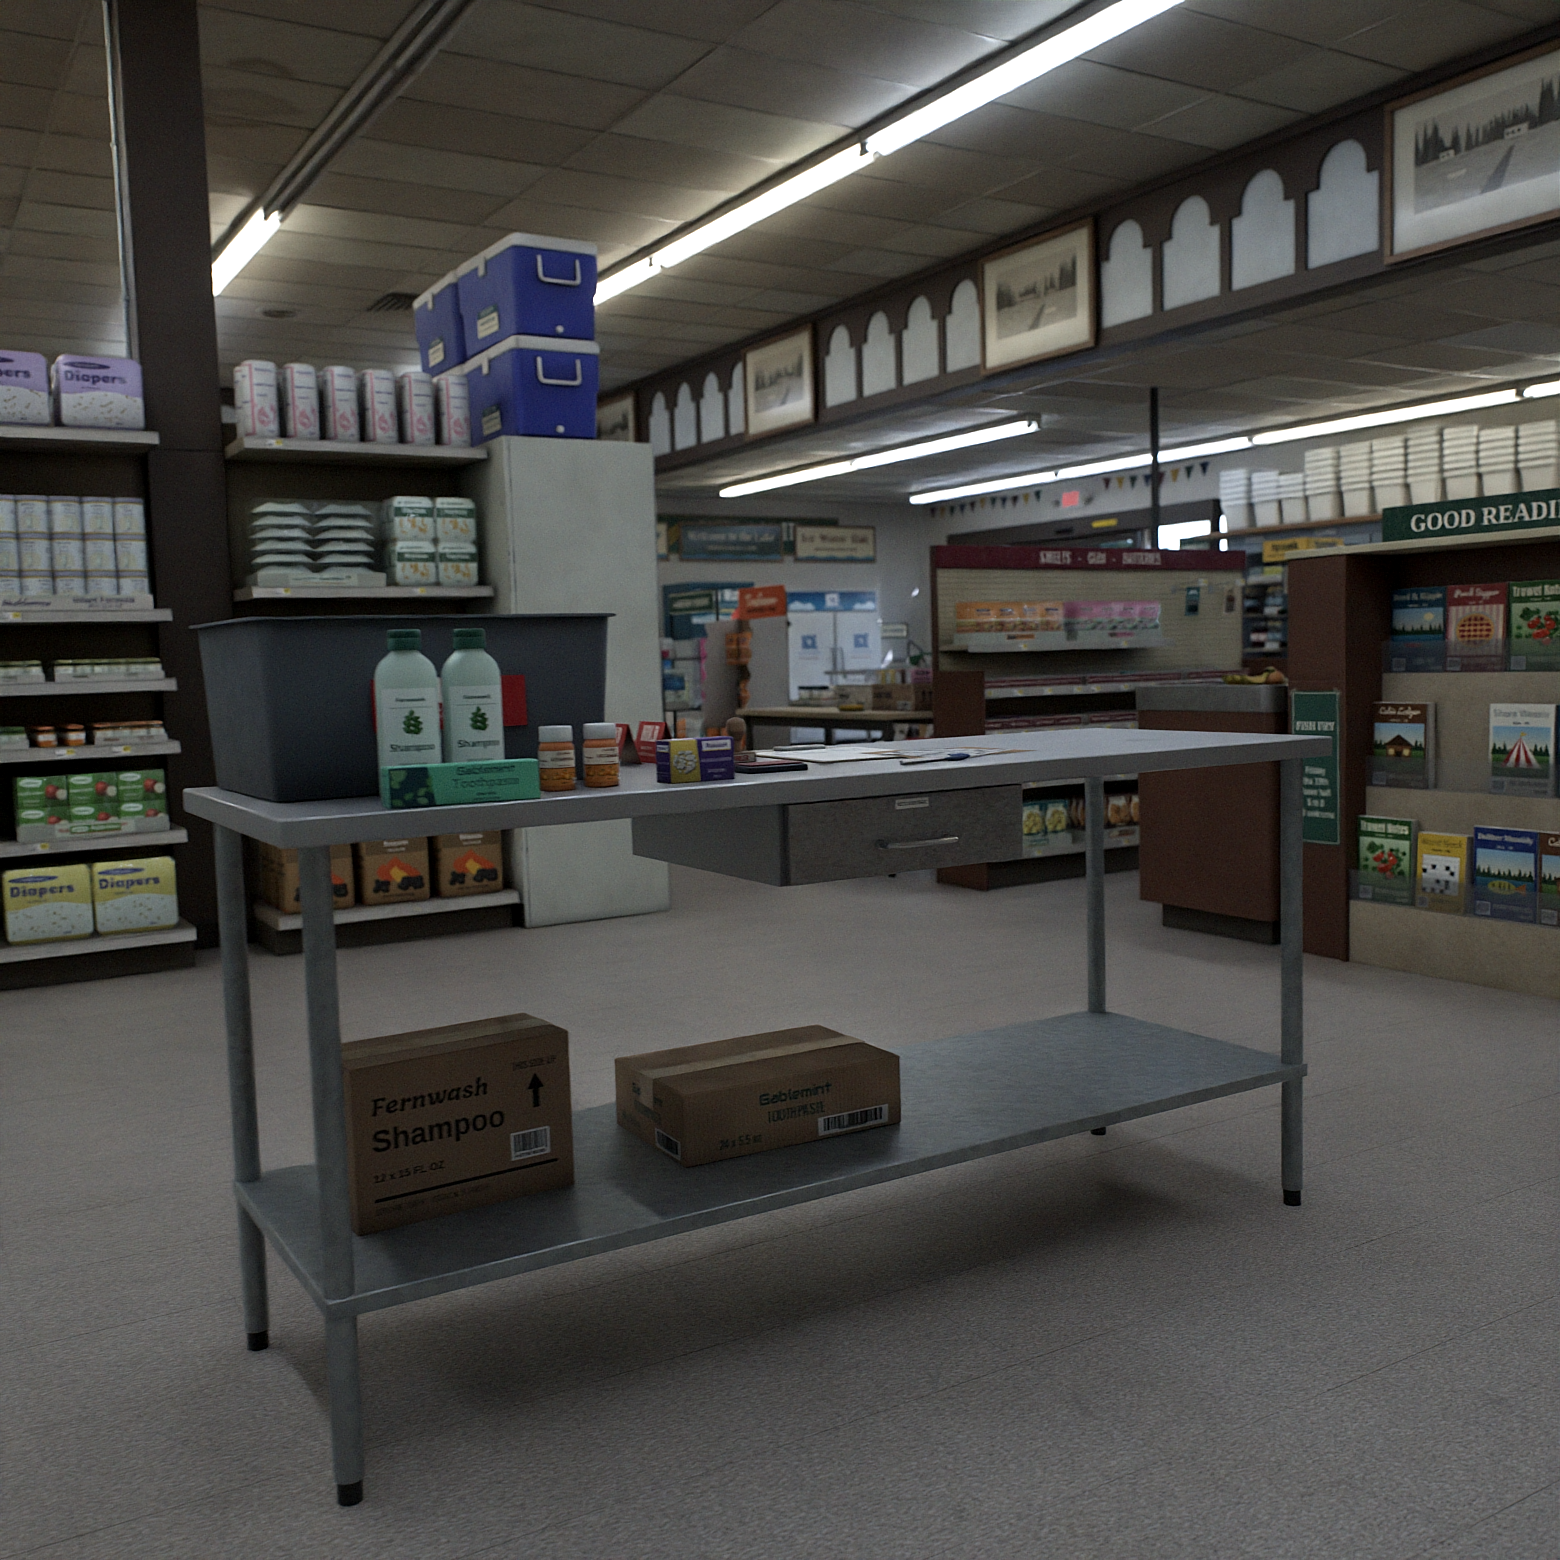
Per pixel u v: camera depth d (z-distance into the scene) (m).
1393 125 7.292
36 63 6.578
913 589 18.417
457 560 5.838
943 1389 2.113
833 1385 2.134
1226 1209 2.754
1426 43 6.808
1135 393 10.792
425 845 5.718
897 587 18.291
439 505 5.791
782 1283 2.487
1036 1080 2.684
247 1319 2.290
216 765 2.204
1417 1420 1.991
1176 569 7.385
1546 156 6.657
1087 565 7.074
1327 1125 3.215
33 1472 1.964
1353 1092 3.444
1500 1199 2.763
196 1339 2.343
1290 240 7.912
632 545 6.032
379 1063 2.048
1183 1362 2.172
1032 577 6.922
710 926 5.832
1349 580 4.749
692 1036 4.136
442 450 5.740
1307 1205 2.762
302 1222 2.099
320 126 7.394
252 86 6.905
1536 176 6.702
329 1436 2.034
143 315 5.437
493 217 9.040
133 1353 2.301
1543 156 6.669
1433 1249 2.547
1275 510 13.271
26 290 10.406
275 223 8.653
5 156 7.733
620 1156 2.339
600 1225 2.055
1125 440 13.240
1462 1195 2.789
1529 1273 2.439
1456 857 4.525
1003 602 6.616
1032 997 4.480
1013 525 17.001
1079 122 7.687
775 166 8.253
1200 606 7.497
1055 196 8.951
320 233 9.261
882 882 6.825
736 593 16.369
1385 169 7.325
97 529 5.135
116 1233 2.799
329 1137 1.821
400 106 7.207
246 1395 2.157
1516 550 4.521
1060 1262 2.539
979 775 2.272
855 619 17.125
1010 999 4.463
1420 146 7.177
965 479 15.819
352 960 5.363
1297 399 11.287
